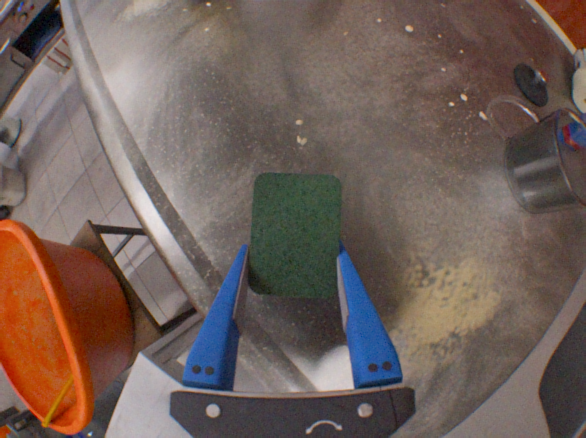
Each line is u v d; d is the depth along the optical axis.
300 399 0.086
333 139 0.206
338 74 0.211
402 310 0.192
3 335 0.417
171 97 0.216
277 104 0.210
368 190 0.201
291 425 0.077
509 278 0.189
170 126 0.213
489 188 0.197
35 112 1.258
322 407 0.083
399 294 0.193
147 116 0.215
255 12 0.222
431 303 0.191
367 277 0.195
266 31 0.218
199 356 0.107
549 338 0.178
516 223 0.193
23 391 0.360
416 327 0.189
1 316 0.437
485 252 0.192
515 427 0.168
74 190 1.169
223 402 0.085
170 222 0.204
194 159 0.209
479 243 0.193
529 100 0.201
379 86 0.209
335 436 0.072
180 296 1.095
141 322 0.675
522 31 0.212
